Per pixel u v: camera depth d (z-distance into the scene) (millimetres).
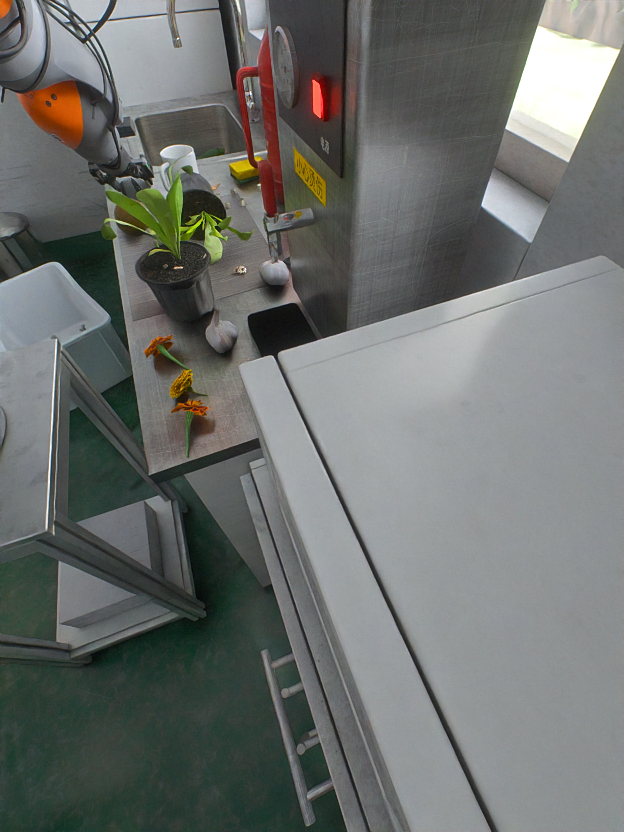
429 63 314
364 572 200
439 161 383
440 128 358
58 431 631
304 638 436
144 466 1076
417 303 532
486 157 400
